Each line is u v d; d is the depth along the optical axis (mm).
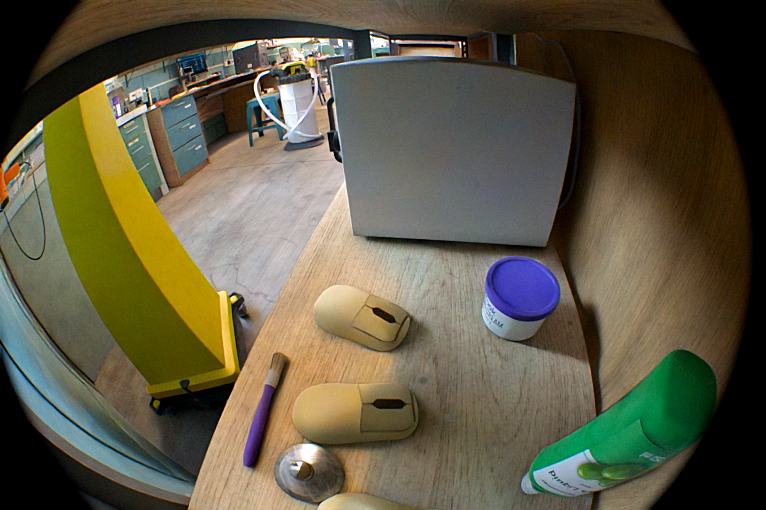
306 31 324
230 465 177
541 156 283
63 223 273
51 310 439
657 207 142
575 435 95
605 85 191
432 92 270
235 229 1345
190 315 530
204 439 547
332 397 211
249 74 2714
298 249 1173
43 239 414
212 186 1845
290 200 1511
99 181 296
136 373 687
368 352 278
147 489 139
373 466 184
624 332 183
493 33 514
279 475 170
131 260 386
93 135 268
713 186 57
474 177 323
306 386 250
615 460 50
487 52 808
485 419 205
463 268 358
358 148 331
